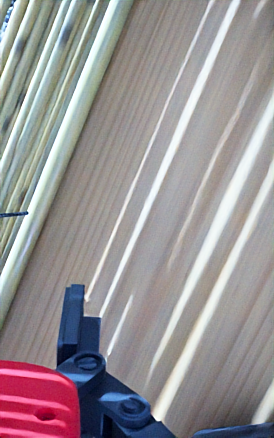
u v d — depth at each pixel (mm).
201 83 398
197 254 399
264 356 384
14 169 392
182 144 402
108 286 421
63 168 422
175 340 405
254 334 387
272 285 383
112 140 420
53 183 422
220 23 393
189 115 401
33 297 442
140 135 413
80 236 428
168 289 406
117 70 418
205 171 397
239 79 389
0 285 434
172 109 405
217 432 371
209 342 397
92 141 425
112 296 420
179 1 403
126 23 416
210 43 396
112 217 420
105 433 251
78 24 388
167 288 406
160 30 407
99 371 250
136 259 414
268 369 384
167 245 406
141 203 413
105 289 422
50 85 390
